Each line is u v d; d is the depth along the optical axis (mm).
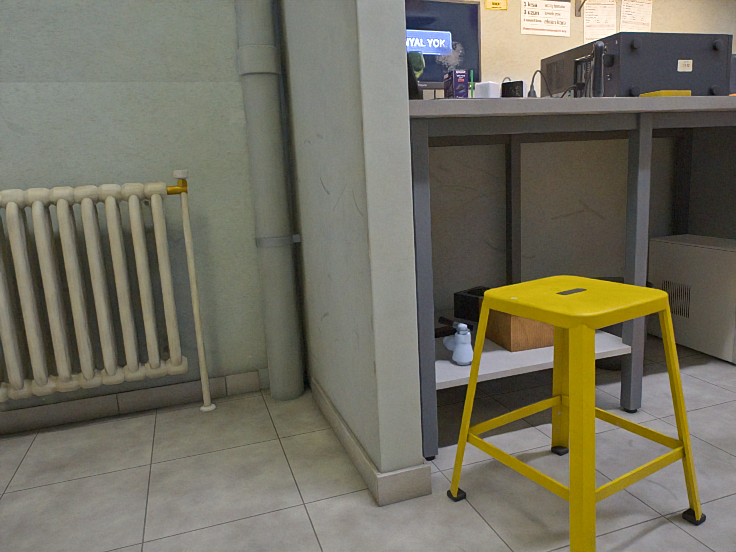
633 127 1404
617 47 1489
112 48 1576
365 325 1173
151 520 1178
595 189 2188
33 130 1546
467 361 1423
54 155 1572
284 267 1699
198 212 1721
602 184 2195
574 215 2176
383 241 1101
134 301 1702
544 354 1485
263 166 1634
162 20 1606
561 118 1332
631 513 1114
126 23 1577
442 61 1756
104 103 1591
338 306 1376
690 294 1991
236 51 1683
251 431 1566
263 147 1623
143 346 1731
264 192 1649
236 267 1785
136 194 1555
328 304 1476
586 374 905
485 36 1936
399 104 1067
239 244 1777
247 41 1573
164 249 1577
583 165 2152
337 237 1312
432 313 1291
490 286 2103
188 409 1741
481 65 1949
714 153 2124
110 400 1714
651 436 1122
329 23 1182
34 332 1505
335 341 1446
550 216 2140
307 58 1399
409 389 1173
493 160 2023
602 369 1885
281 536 1102
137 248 1552
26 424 1648
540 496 1188
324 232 1430
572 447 916
